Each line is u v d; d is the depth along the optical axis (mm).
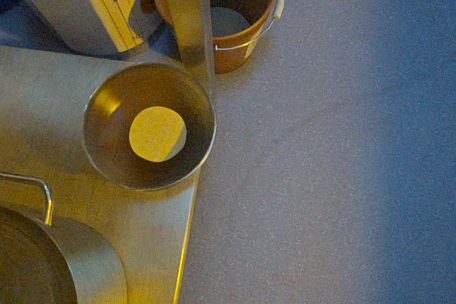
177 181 510
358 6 847
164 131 557
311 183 751
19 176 415
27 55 643
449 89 799
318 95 796
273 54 819
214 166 759
